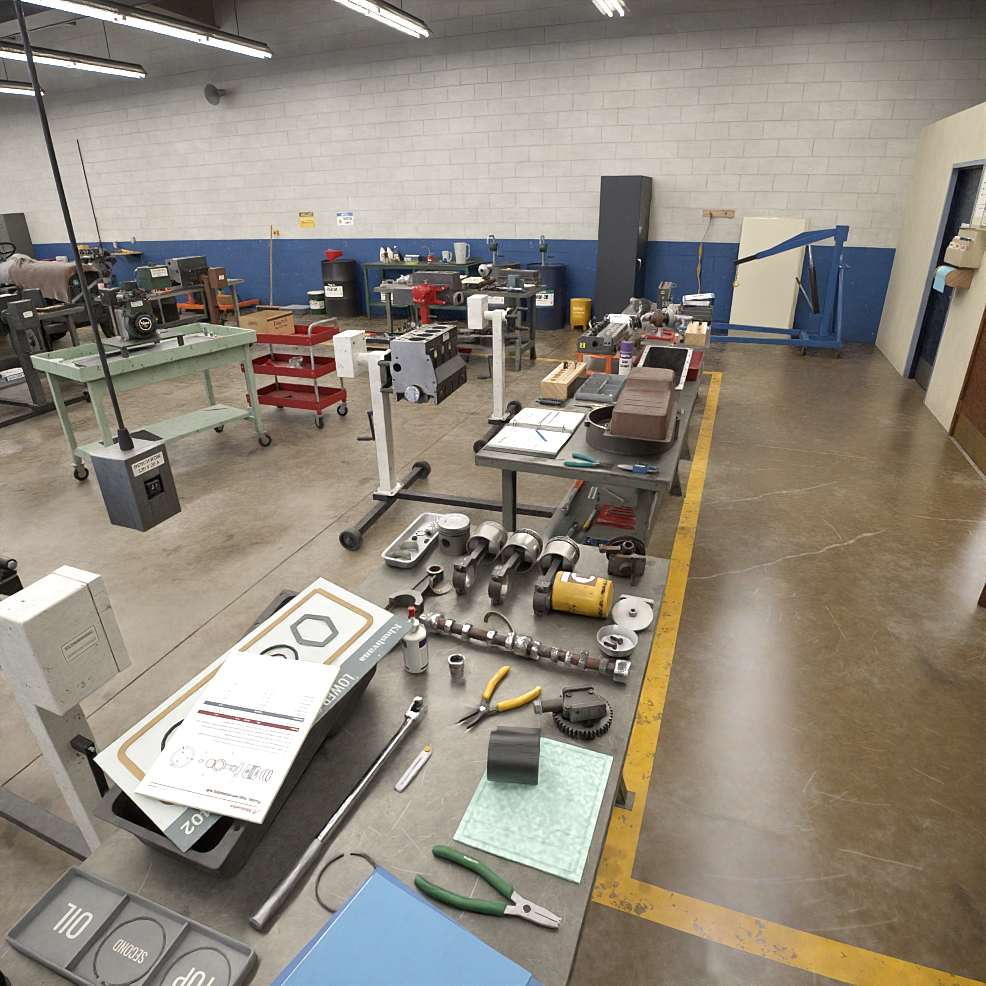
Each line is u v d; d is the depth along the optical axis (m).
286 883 0.866
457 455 4.609
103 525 3.682
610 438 2.359
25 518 3.776
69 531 3.617
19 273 7.302
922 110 6.779
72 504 3.949
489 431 4.793
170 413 5.652
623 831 1.851
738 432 4.978
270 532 3.581
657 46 7.464
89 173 11.379
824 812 1.886
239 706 1.010
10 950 0.790
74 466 4.206
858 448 4.638
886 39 6.633
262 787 0.887
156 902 0.858
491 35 8.069
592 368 3.561
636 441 2.327
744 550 3.325
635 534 2.395
